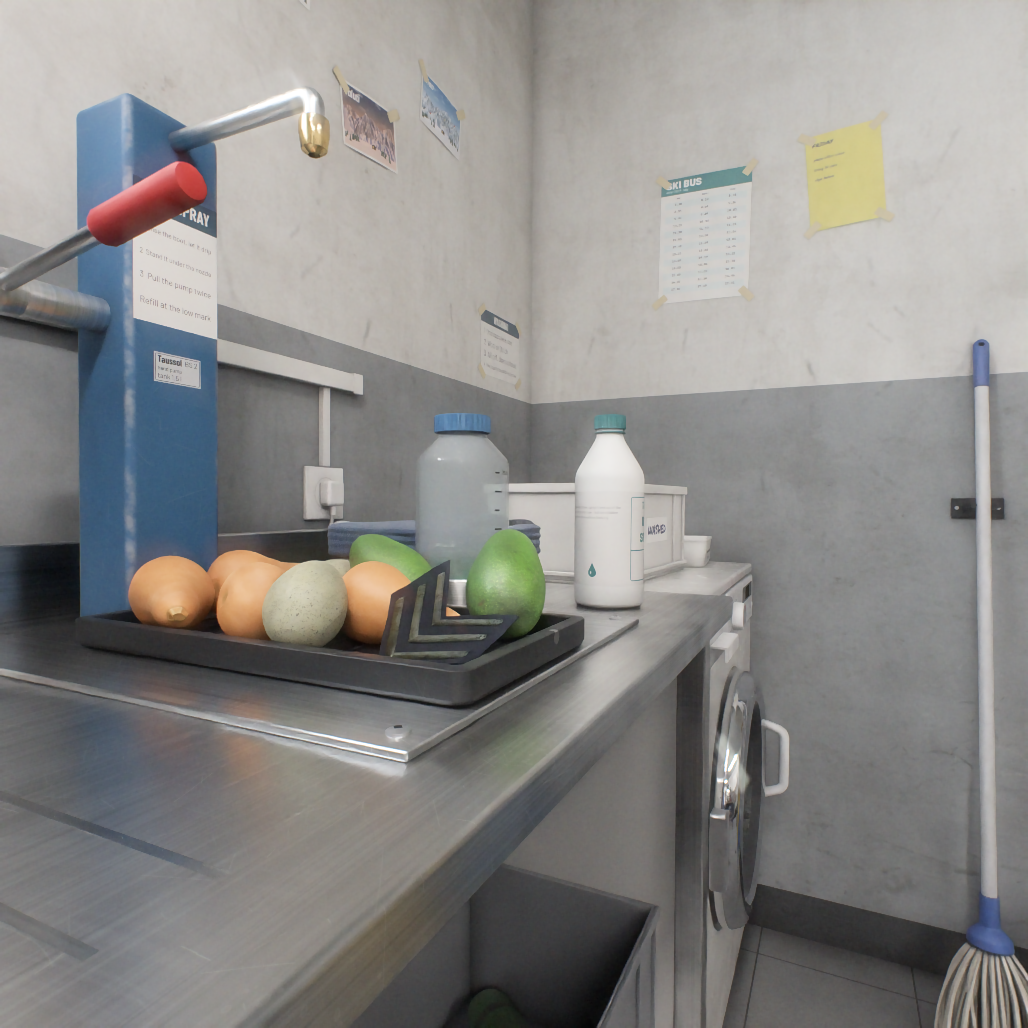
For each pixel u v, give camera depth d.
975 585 1.347
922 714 1.391
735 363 1.545
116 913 0.207
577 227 1.710
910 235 1.387
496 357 1.590
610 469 0.789
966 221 1.344
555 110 1.732
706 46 1.562
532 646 0.469
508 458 1.655
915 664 1.395
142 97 0.781
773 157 1.502
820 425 1.467
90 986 0.176
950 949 1.375
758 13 1.511
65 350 0.706
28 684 0.460
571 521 1.110
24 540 0.673
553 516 1.127
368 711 0.387
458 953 0.980
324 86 1.054
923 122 1.374
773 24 1.498
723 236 1.550
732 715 1.124
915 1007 1.294
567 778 0.355
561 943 0.943
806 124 1.471
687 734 0.882
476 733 0.368
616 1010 0.715
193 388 0.659
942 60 1.358
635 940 0.896
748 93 1.523
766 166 1.509
